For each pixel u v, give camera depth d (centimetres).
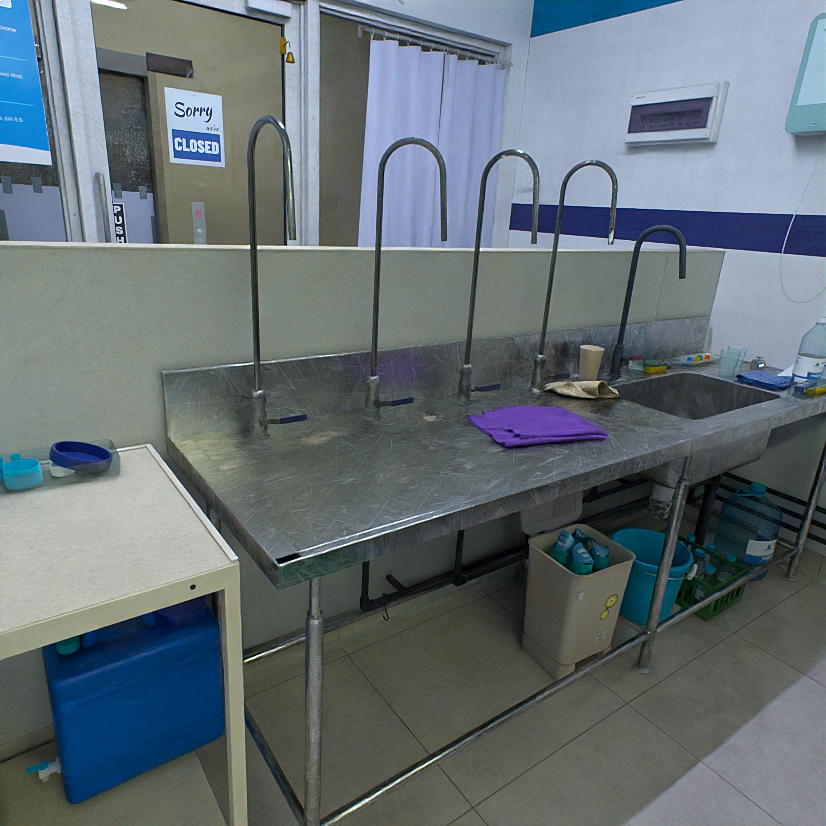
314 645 107.2
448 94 300.6
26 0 202.2
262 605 174.4
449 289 179.3
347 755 157.6
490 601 221.8
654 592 183.6
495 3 307.9
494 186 339.3
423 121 302.1
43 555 97.2
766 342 251.3
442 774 154.0
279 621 179.8
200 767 142.5
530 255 194.3
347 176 501.1
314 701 111.3
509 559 212.1
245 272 142.5
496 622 210.8
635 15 277.2
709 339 270.3
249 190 127.4
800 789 157.1
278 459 133.9
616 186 173.0
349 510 113.7
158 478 124.9
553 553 186.2
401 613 209.7
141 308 131.8
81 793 131.9
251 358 149.8
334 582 187.7
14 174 384.6
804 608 230.0
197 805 133.9
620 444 155.7
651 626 186.5
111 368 132.0
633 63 281.0
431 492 122.9
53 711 125.4
